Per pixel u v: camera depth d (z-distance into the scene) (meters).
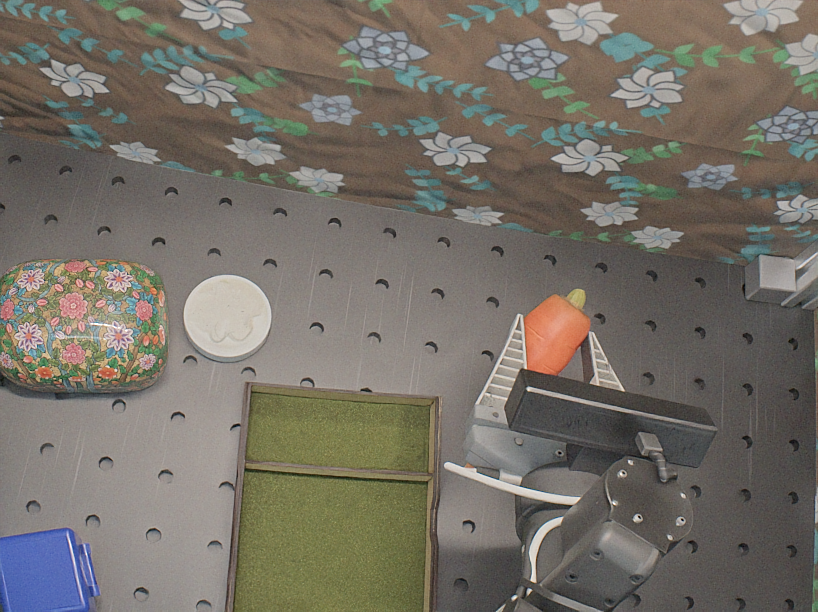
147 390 0.863
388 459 0.847
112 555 0.780
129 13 0.774
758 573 0.815
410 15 0.724
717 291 0.969
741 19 0.670
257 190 0.979
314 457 0.842
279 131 0.890
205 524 0.805
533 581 0.527
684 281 0.972
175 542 0.793
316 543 0.801
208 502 0.815
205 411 0.858
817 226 0.898
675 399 0.904
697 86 0.742
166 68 0.832
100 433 0.836
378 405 0.873
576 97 0.778
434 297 0.952
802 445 0.886
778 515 0.847
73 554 0.727
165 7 0.760
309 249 0.952
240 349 0.874
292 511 0.814
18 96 0.912
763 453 0.880
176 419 0.863
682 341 0.937
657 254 0.985
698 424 0.564
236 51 0.795
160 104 0.882
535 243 0.979
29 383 0.815
